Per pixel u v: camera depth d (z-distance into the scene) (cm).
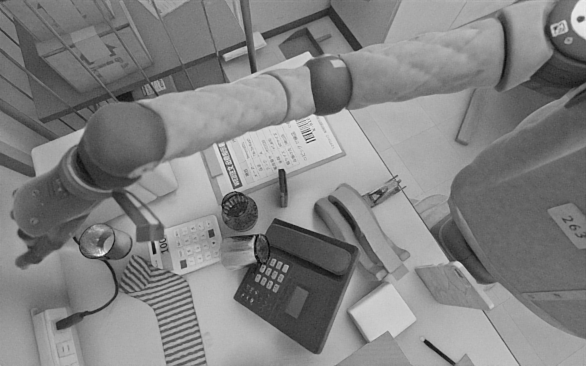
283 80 39.4
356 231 59.9
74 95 71.6
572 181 39.0
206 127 31.4
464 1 160.4
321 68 42.1
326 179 67.7
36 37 59.6
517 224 50.2
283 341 56.3
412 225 64.2
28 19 56.2
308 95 41.7
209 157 68.2
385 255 53.7
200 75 159.5
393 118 171.1
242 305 58.4
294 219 64.5
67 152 30.0
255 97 36.1
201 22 79.9
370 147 70.6
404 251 54.4
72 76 66.6
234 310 58.1
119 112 25.9
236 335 56.6
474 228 59.2
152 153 27.3
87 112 118.7
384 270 53.1
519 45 34.6
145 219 30.8
